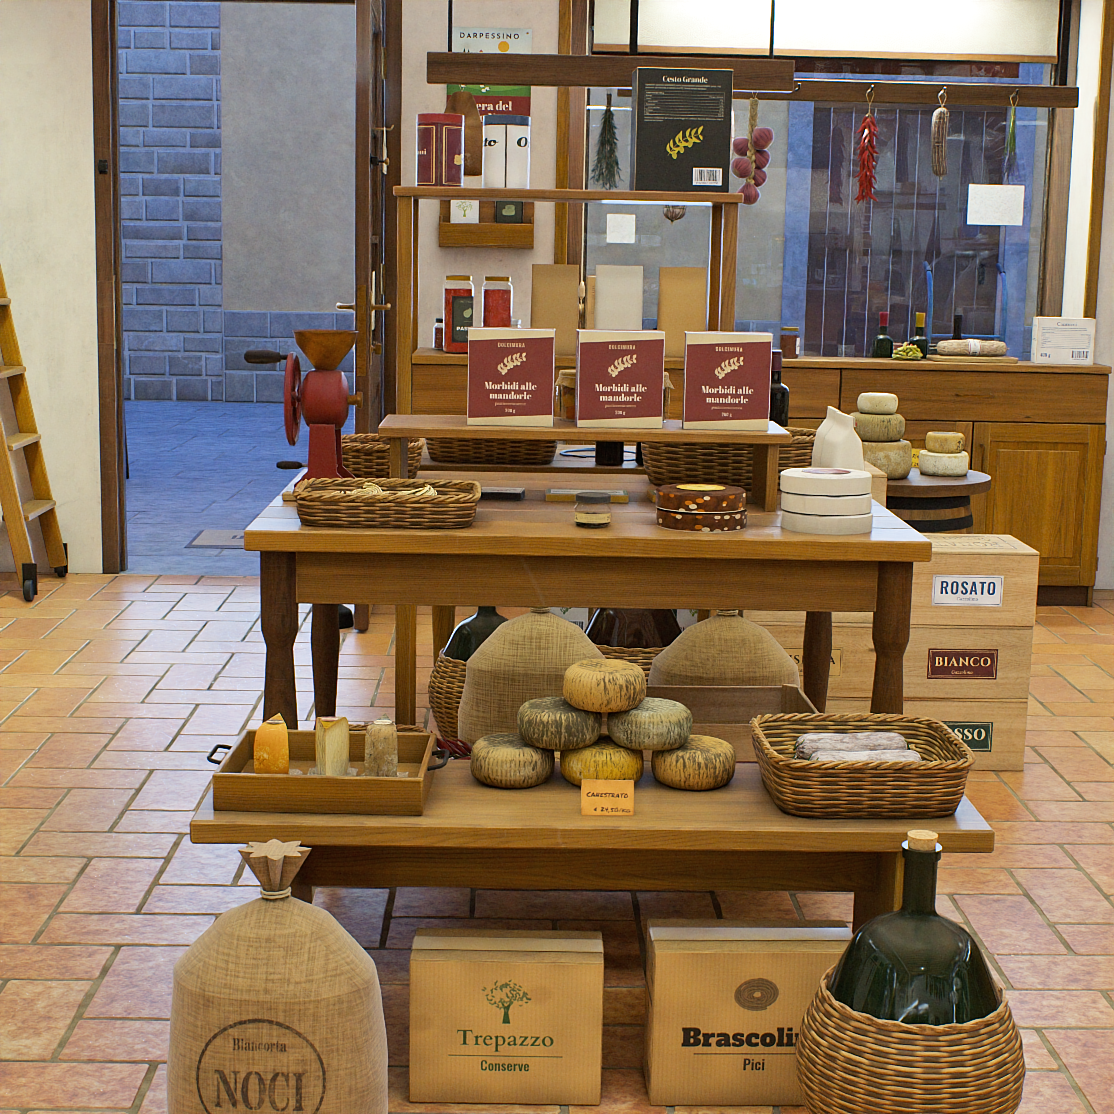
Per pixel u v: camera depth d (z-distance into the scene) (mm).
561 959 2618
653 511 3175
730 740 3342
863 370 6303
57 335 6586
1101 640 5926
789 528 2999
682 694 3623
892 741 2751
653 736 2708
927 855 2374
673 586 2952
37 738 4516
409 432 3151
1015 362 6344
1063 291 6898
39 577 6636
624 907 3449
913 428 6341
